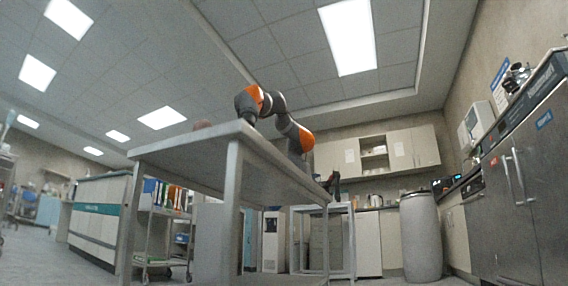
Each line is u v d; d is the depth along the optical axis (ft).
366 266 9.035
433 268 6.672
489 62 5.810
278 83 11.085
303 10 7.345
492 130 3.189
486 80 6.228
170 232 8.469
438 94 10.455
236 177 2.328
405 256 7.513
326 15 7.488
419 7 6.769
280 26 7.991
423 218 7.335
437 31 7.007
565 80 1.437
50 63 8.334
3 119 12.119
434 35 7.192
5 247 4.905
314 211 10.465
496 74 5.525
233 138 2.475
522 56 4.098
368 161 12.485
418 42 8.216
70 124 14.498
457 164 10.174
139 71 9.800
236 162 2.367
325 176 12.237
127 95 11.504
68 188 18.235
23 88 9.729
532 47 3.653
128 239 2.781
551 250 1.731
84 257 7.485
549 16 2.907
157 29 7.139
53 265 5.035
